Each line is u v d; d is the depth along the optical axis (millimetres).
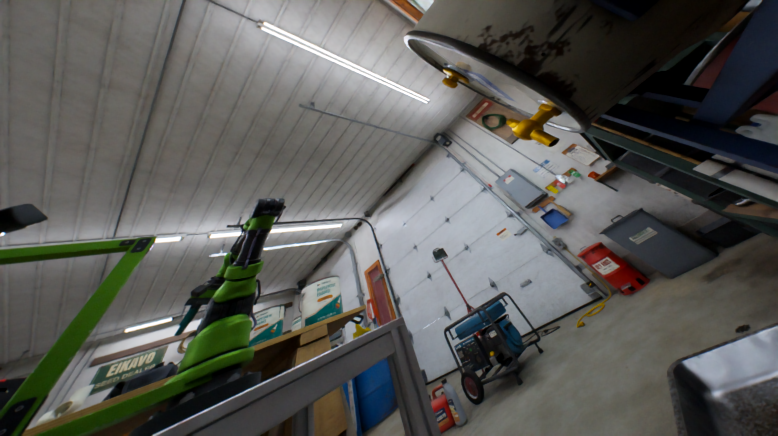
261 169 3208
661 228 1584
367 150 3882
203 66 2110
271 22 2099
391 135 3878
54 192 2305
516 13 187
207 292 609
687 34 206
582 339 1391
